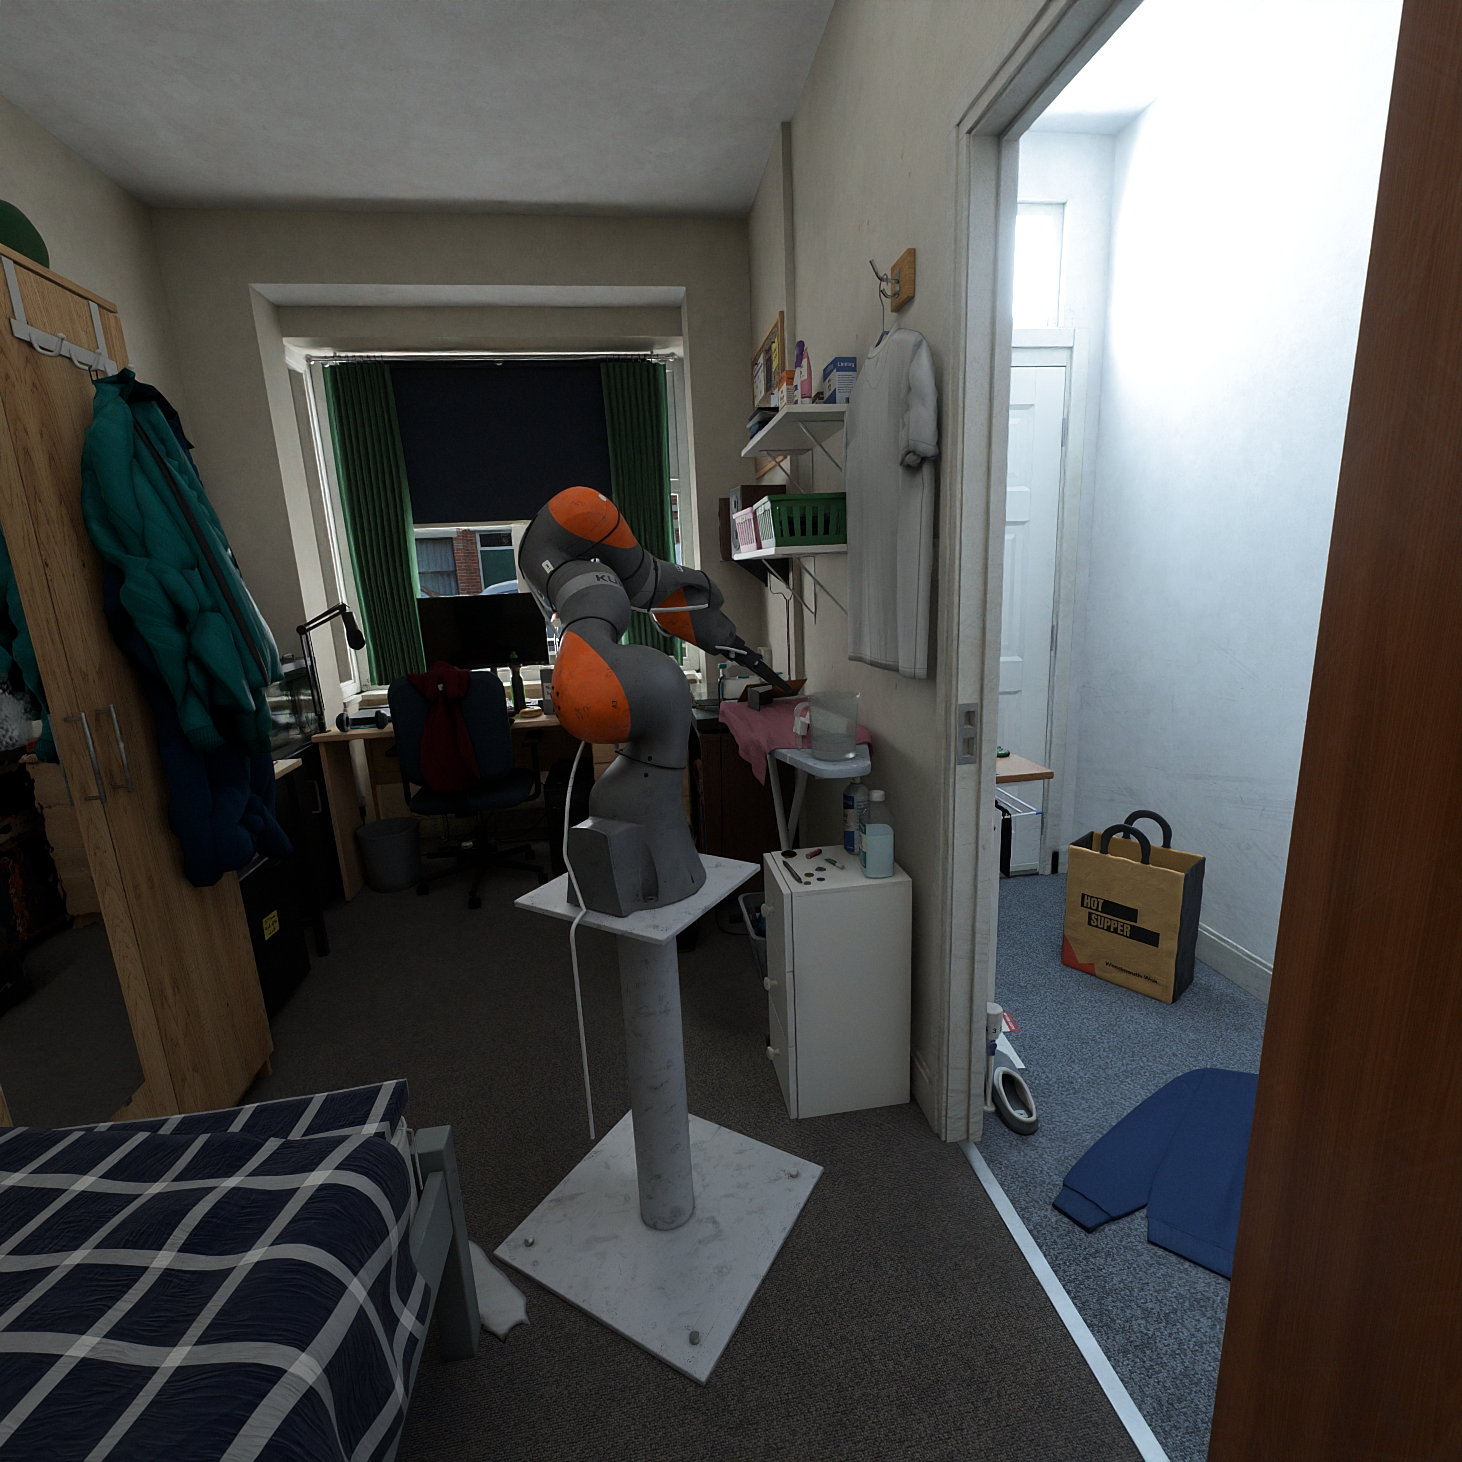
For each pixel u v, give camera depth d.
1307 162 1.838
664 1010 1.373
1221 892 2.291
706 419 3.119
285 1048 2.139
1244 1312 0.710
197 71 1.995
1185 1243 1.402
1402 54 0.492
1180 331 2.284
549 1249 1.446
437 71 2.037
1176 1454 1.083
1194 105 2.167
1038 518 2.746
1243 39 1.989
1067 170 2.497
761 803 2.805
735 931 2.711
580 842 1.233
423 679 2.732
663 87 2.147
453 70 2.036
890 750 1.860
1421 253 0.486
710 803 2.775
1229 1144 1.620
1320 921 0.596
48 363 1.390
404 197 2.691
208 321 2.782
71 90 2.047
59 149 2.256
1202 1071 1.866
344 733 2.949
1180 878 2.069
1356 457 0.542
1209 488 2.218
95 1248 0.807
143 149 2.331
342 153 2.401
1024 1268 1.376
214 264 2.746
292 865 2.724
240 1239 0.811
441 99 2.156
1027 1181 1.568
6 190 2.041
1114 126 2.447
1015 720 2.923
